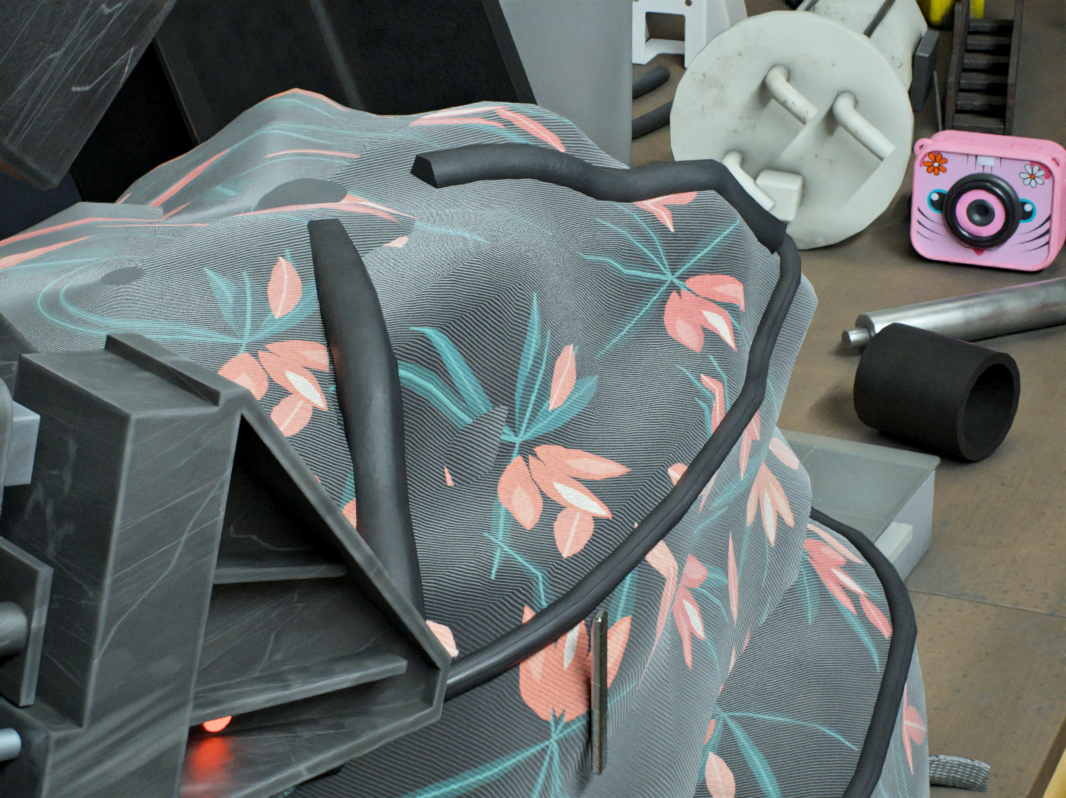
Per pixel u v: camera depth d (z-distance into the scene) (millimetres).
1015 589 1150
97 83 339
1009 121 1742
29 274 713
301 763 389
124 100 1278
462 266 712
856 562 912
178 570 347
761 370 809
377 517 643
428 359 683
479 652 639
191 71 1250
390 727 410
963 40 1884
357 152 824
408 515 652
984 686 1071
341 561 393
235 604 387
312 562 389
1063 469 1266
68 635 345
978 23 1986
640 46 1921
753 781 763
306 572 387
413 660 419
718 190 861
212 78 1435
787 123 1527
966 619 1125
